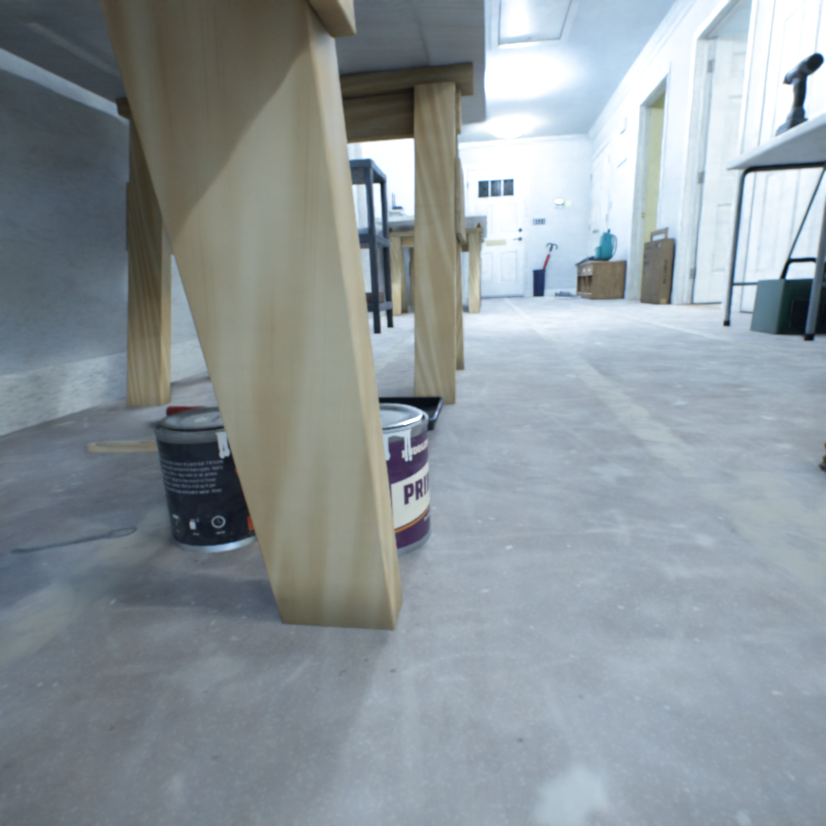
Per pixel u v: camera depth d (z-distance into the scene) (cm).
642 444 78.8
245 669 34.9
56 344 114.7
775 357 153.9
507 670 33.9
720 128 412.3
